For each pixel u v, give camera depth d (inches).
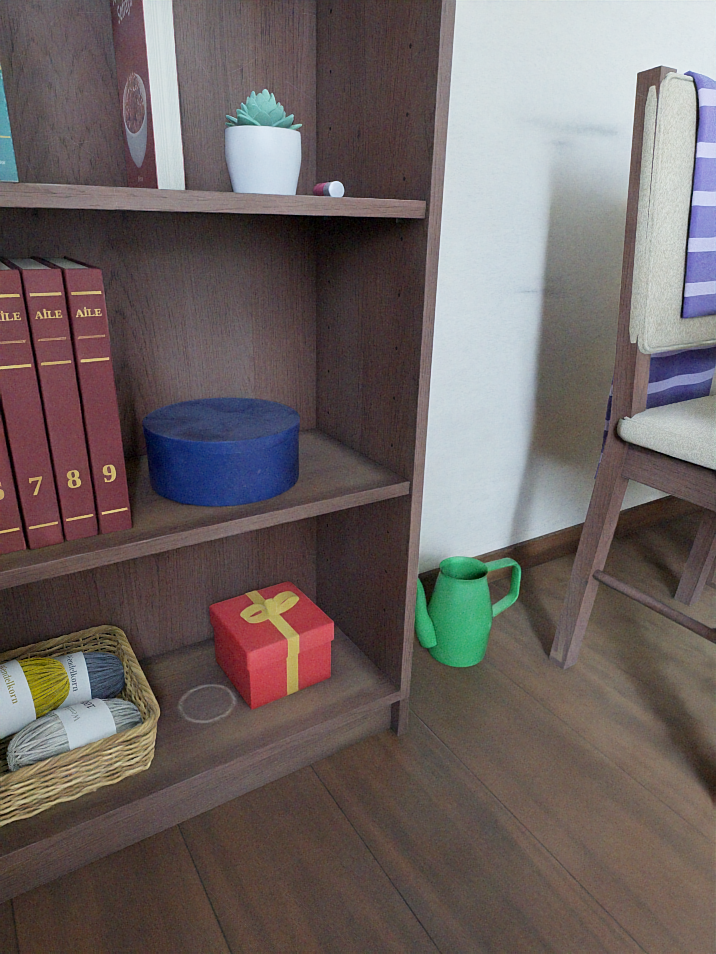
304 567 44.07
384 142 29.77
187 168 31.83
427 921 28.83
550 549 58.95
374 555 37.45
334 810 34.08
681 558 60.83
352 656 40.53
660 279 34.87
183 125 31.10
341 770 36.55
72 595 36.00
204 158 32.09
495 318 46.87
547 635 48.97
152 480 30.67
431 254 28.77
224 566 40.65
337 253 34.94
